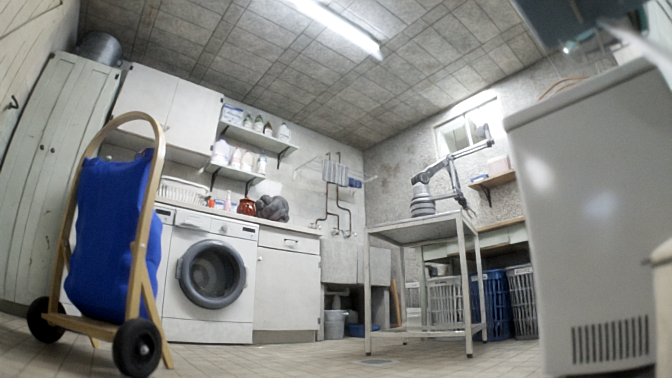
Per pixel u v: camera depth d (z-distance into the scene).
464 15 2.137
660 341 0.366
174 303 1.704
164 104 2.335
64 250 1.002
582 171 0.726
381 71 2.790
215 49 2.488
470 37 2.340
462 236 1.539
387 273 3.043
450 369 1.107
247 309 1.987
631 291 0.551
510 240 1.903
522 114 0.909
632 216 0.593
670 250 0.377
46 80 1.591
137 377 0.743
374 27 2.310
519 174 0.883
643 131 0.598
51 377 0.529
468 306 1.406
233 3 2.062
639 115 0.611
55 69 1.652
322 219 3.413
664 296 0.378
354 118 3.513
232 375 1.010
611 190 0.652
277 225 2.338
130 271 0.933
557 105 0.818
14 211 1.317
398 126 3.653
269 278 2.195
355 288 3.294
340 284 2.773
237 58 2.608
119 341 0.722
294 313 2.229
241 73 2.794
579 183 0.727
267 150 3.258
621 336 0.536
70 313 1.302
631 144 0.623
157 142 1.062
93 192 1.071
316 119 3.534
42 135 1.530
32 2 0.921
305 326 2.249
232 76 2.827
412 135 3.578
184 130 2.394
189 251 1.829
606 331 0.572
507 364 1.054
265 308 2.101
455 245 2.224
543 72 2.441
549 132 0.826
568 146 0.771
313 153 3.655
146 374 0.781
